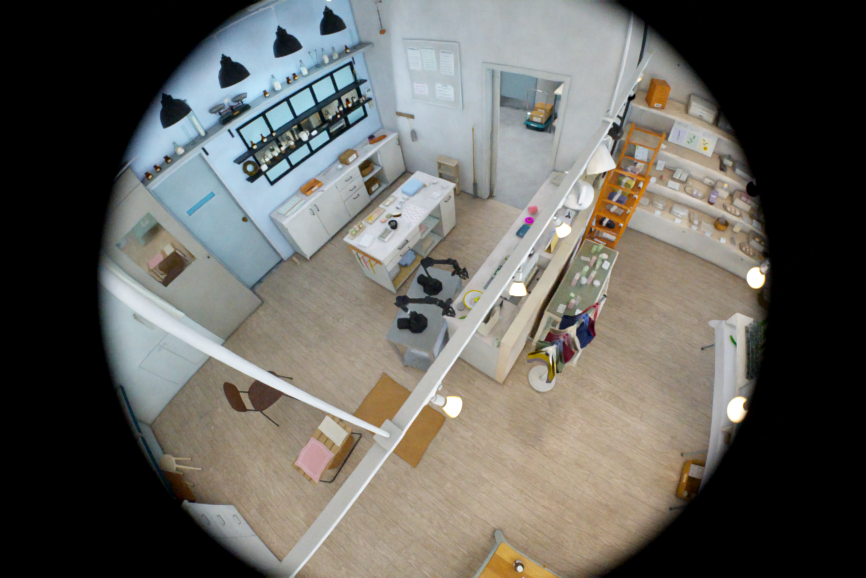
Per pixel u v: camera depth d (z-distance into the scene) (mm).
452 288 3018
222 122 2918
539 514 2507
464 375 3347
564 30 2473
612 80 2563
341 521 2657
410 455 2942
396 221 3599
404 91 4221
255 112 3315
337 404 3334
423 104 4208
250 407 3417
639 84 2820
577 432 2862
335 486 2848
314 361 3671
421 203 3847
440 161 4662
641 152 3240
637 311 3493
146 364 3107
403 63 3845
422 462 2899
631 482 2521
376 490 2794
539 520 2479
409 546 2484
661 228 3898
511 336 2377
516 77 6024
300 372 3608
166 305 2909
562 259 2732
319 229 4521
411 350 3330
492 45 2999
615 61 2415
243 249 4106
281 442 3150
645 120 3060
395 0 3157
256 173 3624
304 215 4181
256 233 4172
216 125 2983
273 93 3232
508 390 3195
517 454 2831
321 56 3618
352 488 514
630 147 3399
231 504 2793
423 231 4059
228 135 3187
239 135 3277
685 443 2607
